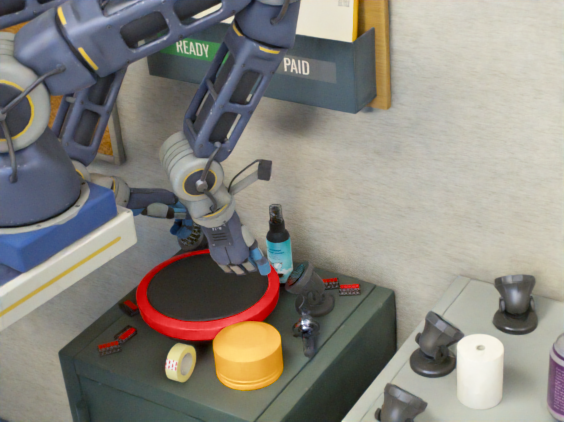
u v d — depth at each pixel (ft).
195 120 4.714
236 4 4.218
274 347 5.267
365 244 5.903
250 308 5.585
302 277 5.665
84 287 7.399
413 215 5.639
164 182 6.497
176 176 4.701
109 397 5.616
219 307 5.615
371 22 5.156
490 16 4.880
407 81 5.271
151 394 5.401
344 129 5.608
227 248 5.124
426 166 5.450
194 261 6.005
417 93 5.273
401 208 5.658
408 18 5.103
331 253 6.065
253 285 5.765
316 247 6.103
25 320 7.960
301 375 5.355
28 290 4.289
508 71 4.963
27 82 4.106
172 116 6.204
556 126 4.968
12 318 4.261
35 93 4.133
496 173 5.255
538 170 5.126
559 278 5.352
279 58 4.483
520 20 4.814
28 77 4.101
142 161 6.511
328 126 5.653
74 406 5.815
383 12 5.097
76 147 5.249
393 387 4.528
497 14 4.858
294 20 4.371
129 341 5.691
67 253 4.413
